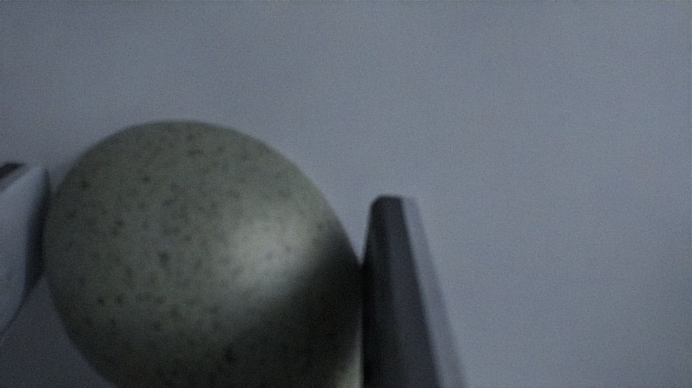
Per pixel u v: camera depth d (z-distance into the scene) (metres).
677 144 0.140
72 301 0.084
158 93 0.135
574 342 0.143
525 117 0.138
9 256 0.089
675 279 0.142
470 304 0.141
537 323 0.142
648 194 0.141
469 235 0.140
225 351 0.082
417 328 0.064
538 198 0.140
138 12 0.134
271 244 0.086
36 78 0.134
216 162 0.089
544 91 0.138
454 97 0.138
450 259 0.140
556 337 0.142
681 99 0.139
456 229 0.140
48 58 0.134
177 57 0.135
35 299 0.138
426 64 0.137
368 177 0.138
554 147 0.139
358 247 0.139
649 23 0.138
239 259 0.082
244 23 0.135
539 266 0.141
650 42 0.138
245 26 0.135
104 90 0.135
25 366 0.139
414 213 0.093
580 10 0.137
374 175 0.138
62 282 0.084
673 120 0.140
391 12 0.136
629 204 0.141
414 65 0.137
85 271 0.081
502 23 0.137
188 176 0.085
